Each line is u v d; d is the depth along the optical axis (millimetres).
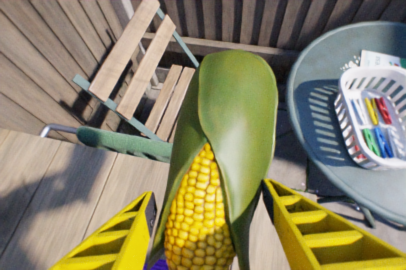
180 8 1048
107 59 653
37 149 468
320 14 921
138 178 429
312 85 644
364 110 597
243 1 942
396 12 848
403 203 500
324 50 694
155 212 132
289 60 1106
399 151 535
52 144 471
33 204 421
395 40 693
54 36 780
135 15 727
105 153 455
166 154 500
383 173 530
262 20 997
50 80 789
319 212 99
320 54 688
